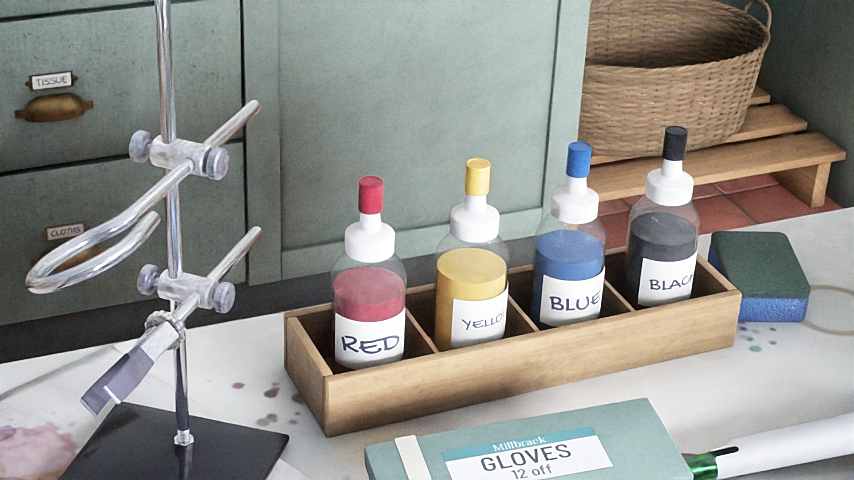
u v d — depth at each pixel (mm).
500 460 1039
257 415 1146
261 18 2381
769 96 3310
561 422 1072
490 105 2630
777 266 1294
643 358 1213
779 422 1164
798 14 3172
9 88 2284
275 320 1253
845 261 1367
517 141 2689
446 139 2631
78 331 2604
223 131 1000
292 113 2493
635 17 3235
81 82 2322
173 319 978
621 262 1274
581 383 1196
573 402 1175
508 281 1236
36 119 2300
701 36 3251
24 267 2439
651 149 3034
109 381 917
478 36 2554
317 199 2592
